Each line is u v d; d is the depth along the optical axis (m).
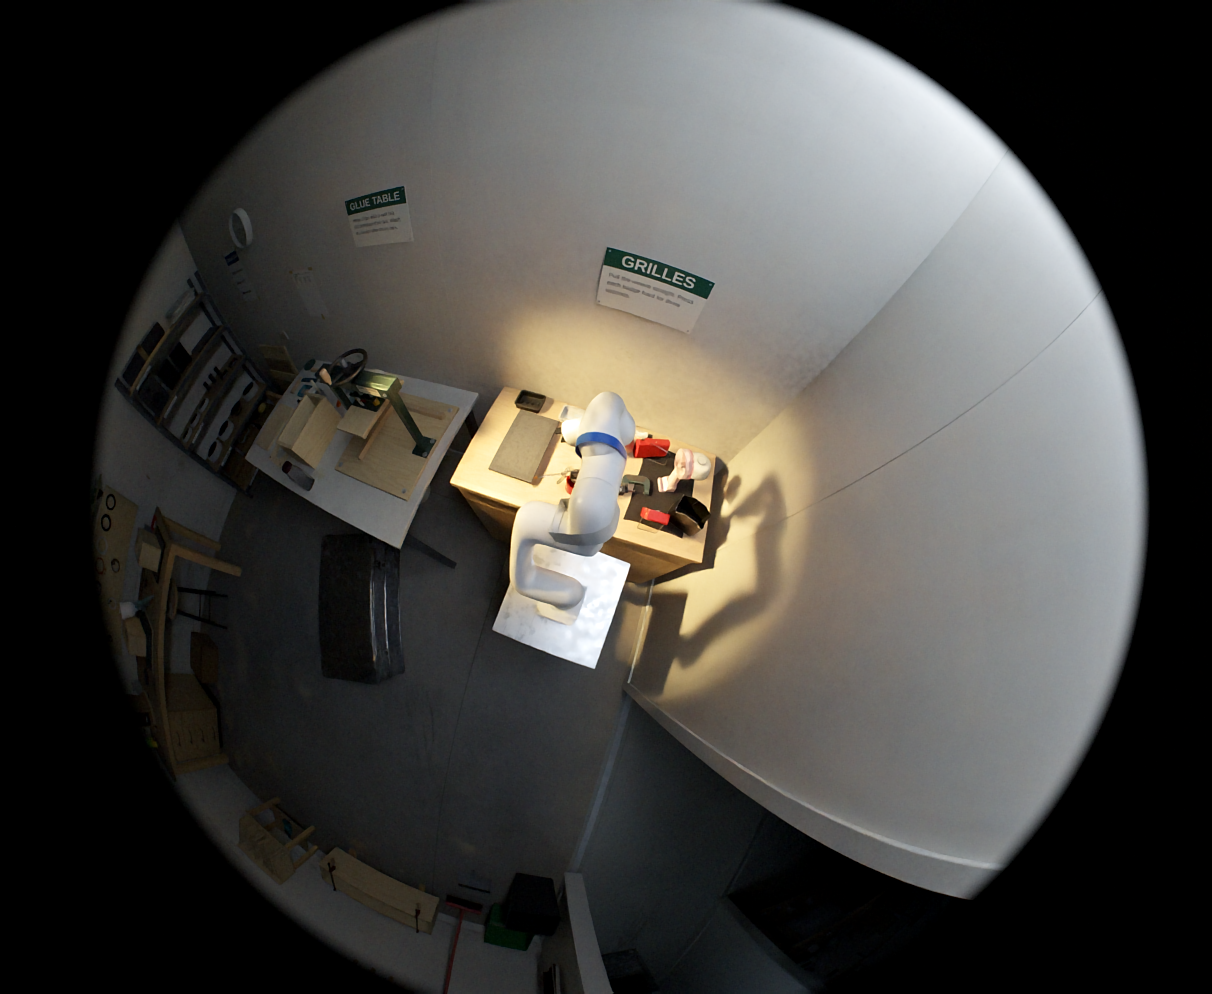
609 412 0.534
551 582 0.652
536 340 0.881
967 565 0.221
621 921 0.734
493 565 1.689
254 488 1.318
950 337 0.259
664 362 0.860
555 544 0.535
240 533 1.158
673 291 0.628
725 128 0.223
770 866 1.069
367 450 0.970
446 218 0.472
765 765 0.435
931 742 0.161
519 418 1.050
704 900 0.889
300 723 0.894
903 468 0.385
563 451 1.065
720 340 0.730
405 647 1.380
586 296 0.700
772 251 0.453
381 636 1.178
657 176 0.364
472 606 1.575
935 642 0.236
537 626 0.862
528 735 1.365
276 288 0.532
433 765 1.134
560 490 1.010
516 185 0.403
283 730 0.793
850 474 0.531
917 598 0.297
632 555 1.199
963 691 0.156
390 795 0.933
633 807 1.276
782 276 0.500
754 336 0.682
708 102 0.174
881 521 0.419
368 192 0.321
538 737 1.373
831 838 0.184
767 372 0.774
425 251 0.567
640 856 1.100
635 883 0.971
